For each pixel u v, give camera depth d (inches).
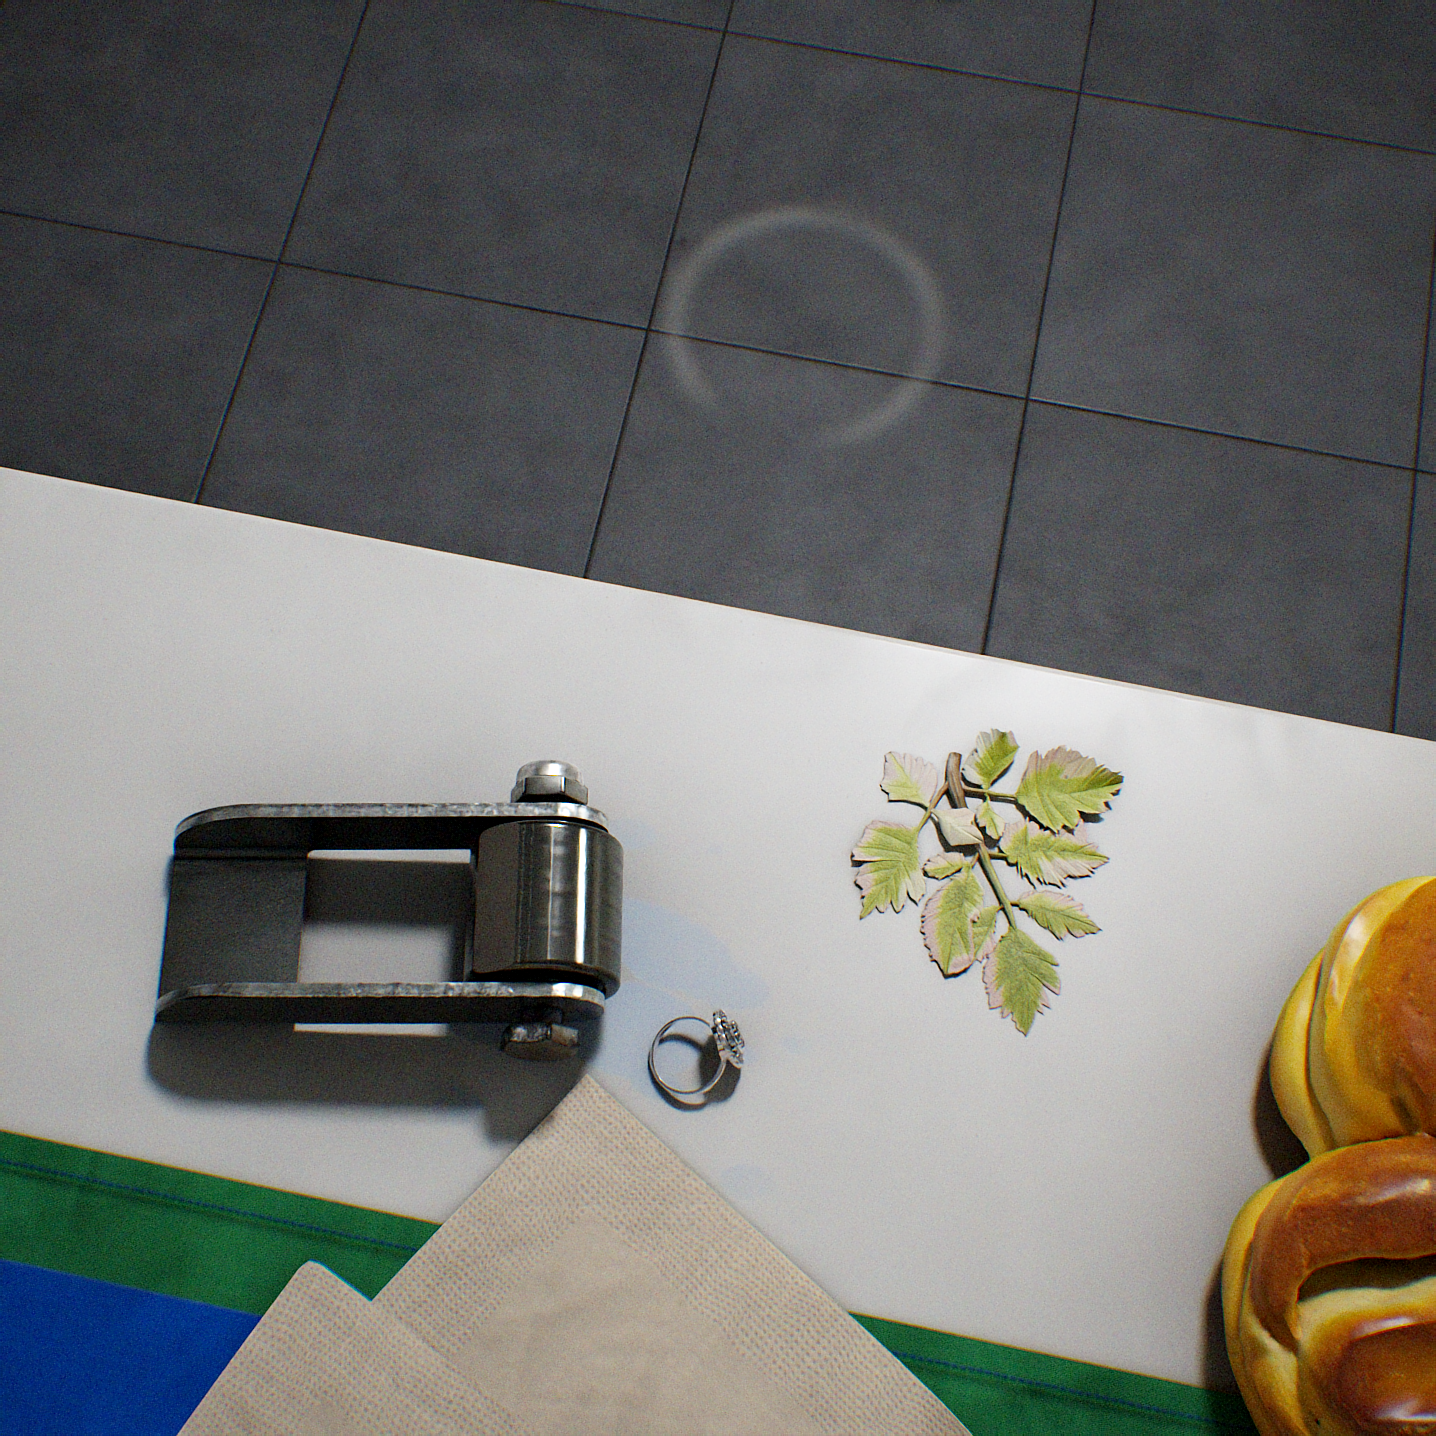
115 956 20.70
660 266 66.24
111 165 67.50
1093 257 66.56
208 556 22.42
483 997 19.36
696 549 62.38
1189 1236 19.77
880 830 21.24
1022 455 63.75
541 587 22.32
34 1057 20.31
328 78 68.94
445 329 65.25
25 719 21.67
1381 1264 18.50
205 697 21.79
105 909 20.89
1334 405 64.55
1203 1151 20.08
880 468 63.52
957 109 68.74
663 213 67.02
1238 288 66.17
